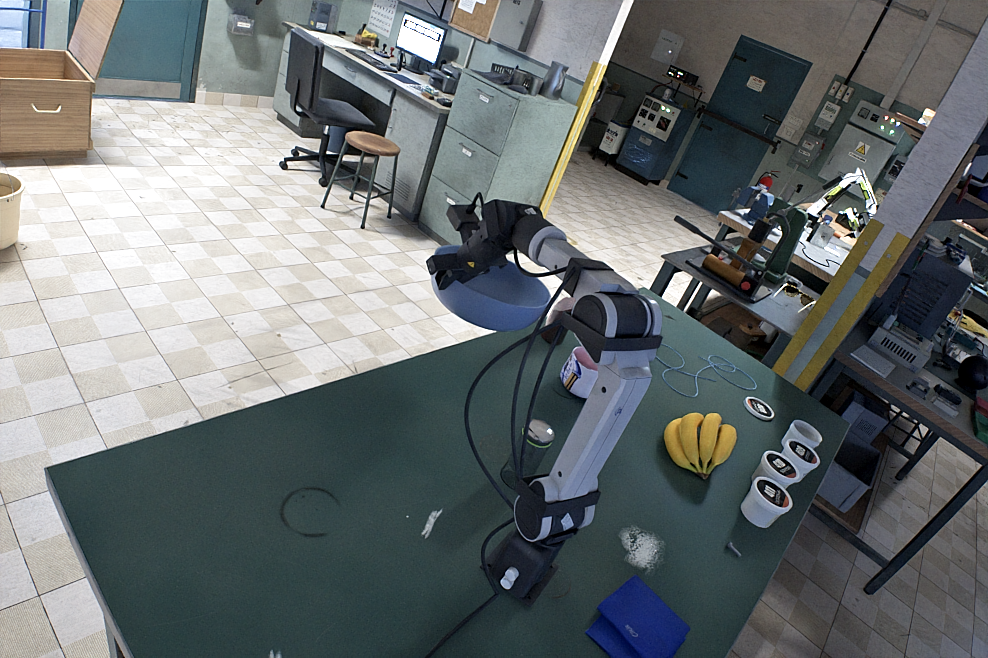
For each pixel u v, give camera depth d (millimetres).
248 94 4636
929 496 3041
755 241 2291
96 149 3162
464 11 3927
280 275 2725
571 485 715
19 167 2712
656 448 1187
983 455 1834
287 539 735
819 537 2411
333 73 4335
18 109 2598
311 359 2290
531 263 3896
